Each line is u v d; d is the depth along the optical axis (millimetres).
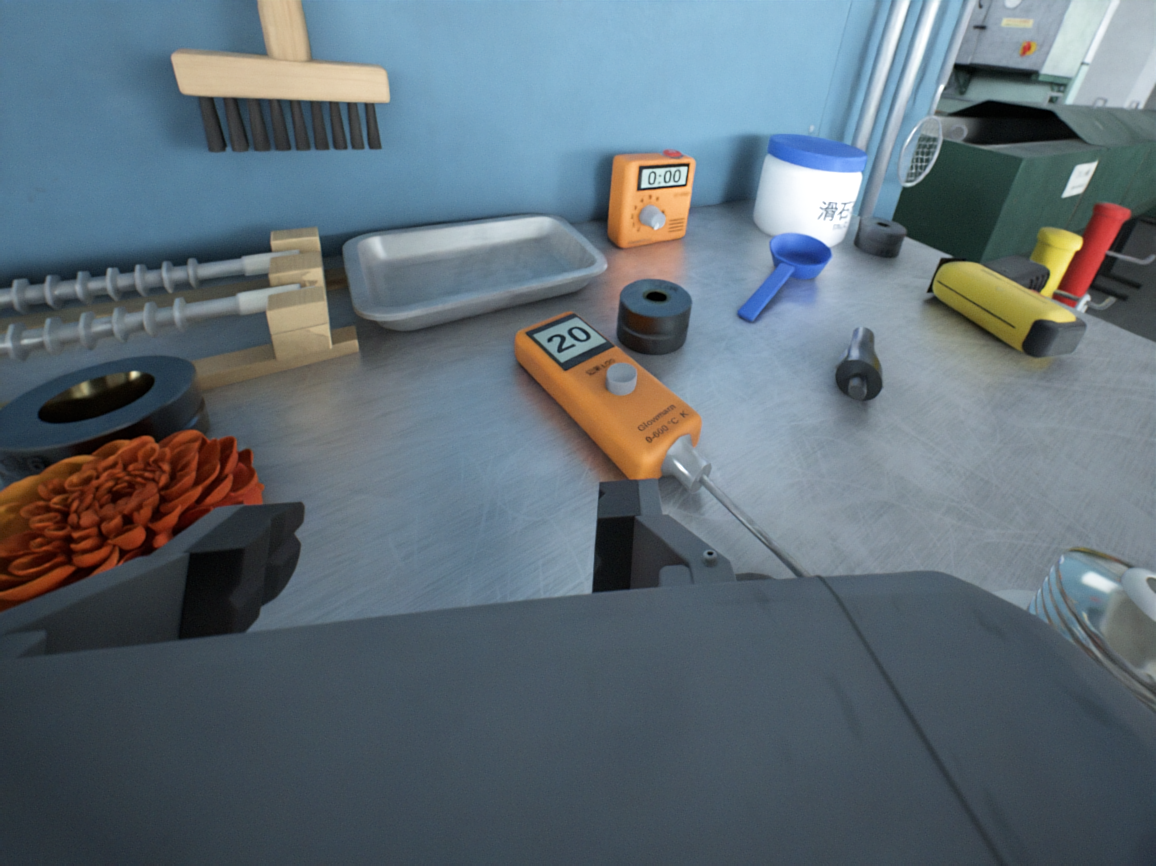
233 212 321
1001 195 1032
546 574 182
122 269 301
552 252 410
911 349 356
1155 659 85
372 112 312
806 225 499
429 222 395
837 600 73
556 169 446
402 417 238
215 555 92
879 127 766
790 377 305
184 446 181
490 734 53
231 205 319
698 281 405
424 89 358
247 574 94
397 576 176
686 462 214
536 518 200
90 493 164
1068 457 279
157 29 274
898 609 72
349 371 261
